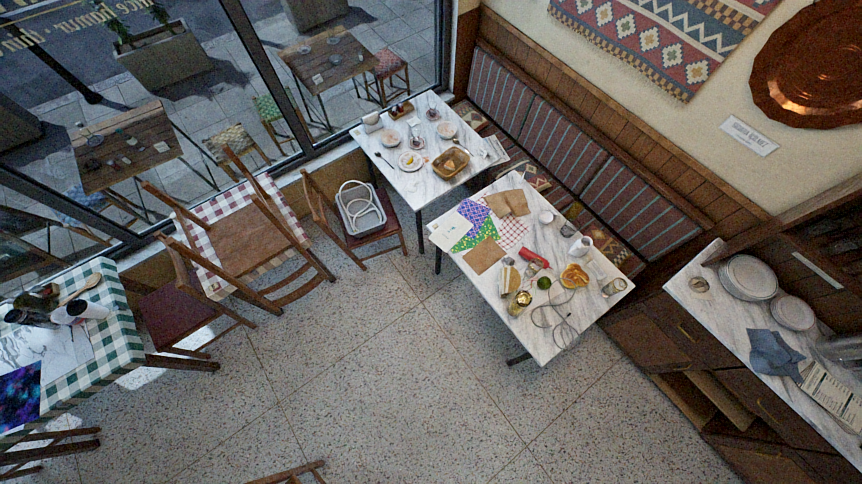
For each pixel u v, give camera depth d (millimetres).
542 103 2040
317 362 2213
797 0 1023
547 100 2004
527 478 1934
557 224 1808
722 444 1828
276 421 2062
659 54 1407
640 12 1378
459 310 2366
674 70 1390
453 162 1987
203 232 1787
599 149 1878
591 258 1720
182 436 2027
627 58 1527
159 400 2114
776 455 1508
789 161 1257
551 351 1518
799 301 1454
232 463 1966
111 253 1947
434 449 1997
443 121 2059
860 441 1256
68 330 1557
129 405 2101
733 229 1572
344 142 2373
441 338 2281
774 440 1528
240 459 1975
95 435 2029
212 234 1725
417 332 2299
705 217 1625
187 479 1932
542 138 2184
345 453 1988
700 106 1401
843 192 1049
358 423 2057
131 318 1648
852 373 1360
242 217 1770
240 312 2360
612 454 1986
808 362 1379
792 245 1204
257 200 1346
